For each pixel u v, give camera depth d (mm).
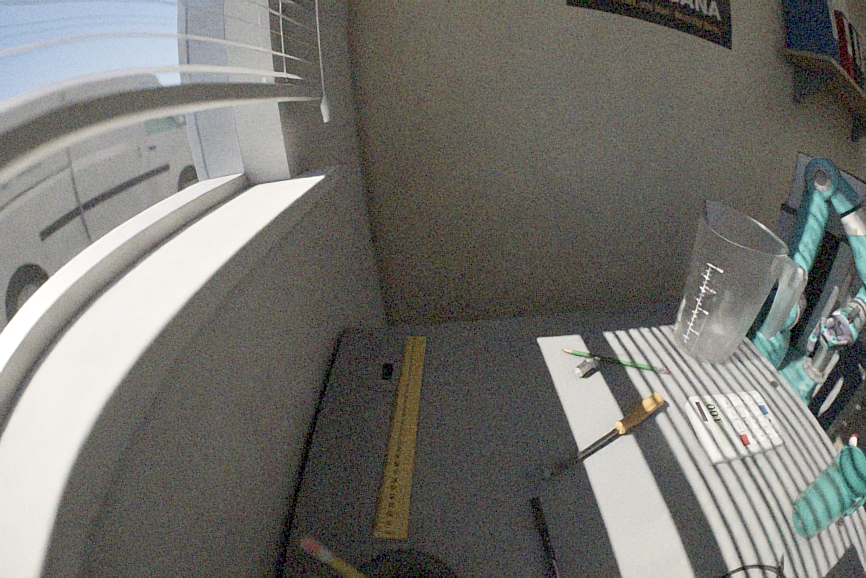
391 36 637
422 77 694
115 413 77
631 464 304
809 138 767
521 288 1014
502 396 412
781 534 162
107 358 93
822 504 129
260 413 271
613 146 803
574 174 840
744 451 265
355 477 312
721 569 166
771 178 859
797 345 572
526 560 230
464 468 323
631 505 262
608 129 779
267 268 318
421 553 173
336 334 535
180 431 160
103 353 95
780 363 518
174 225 239
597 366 445
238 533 184
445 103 730
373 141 762
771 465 246
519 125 767
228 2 252
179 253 192
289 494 288
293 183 353
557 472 307
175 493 135
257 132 344
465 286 995
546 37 656
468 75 699
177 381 169
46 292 109
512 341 506
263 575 190
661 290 1068
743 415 307
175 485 138
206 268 167
